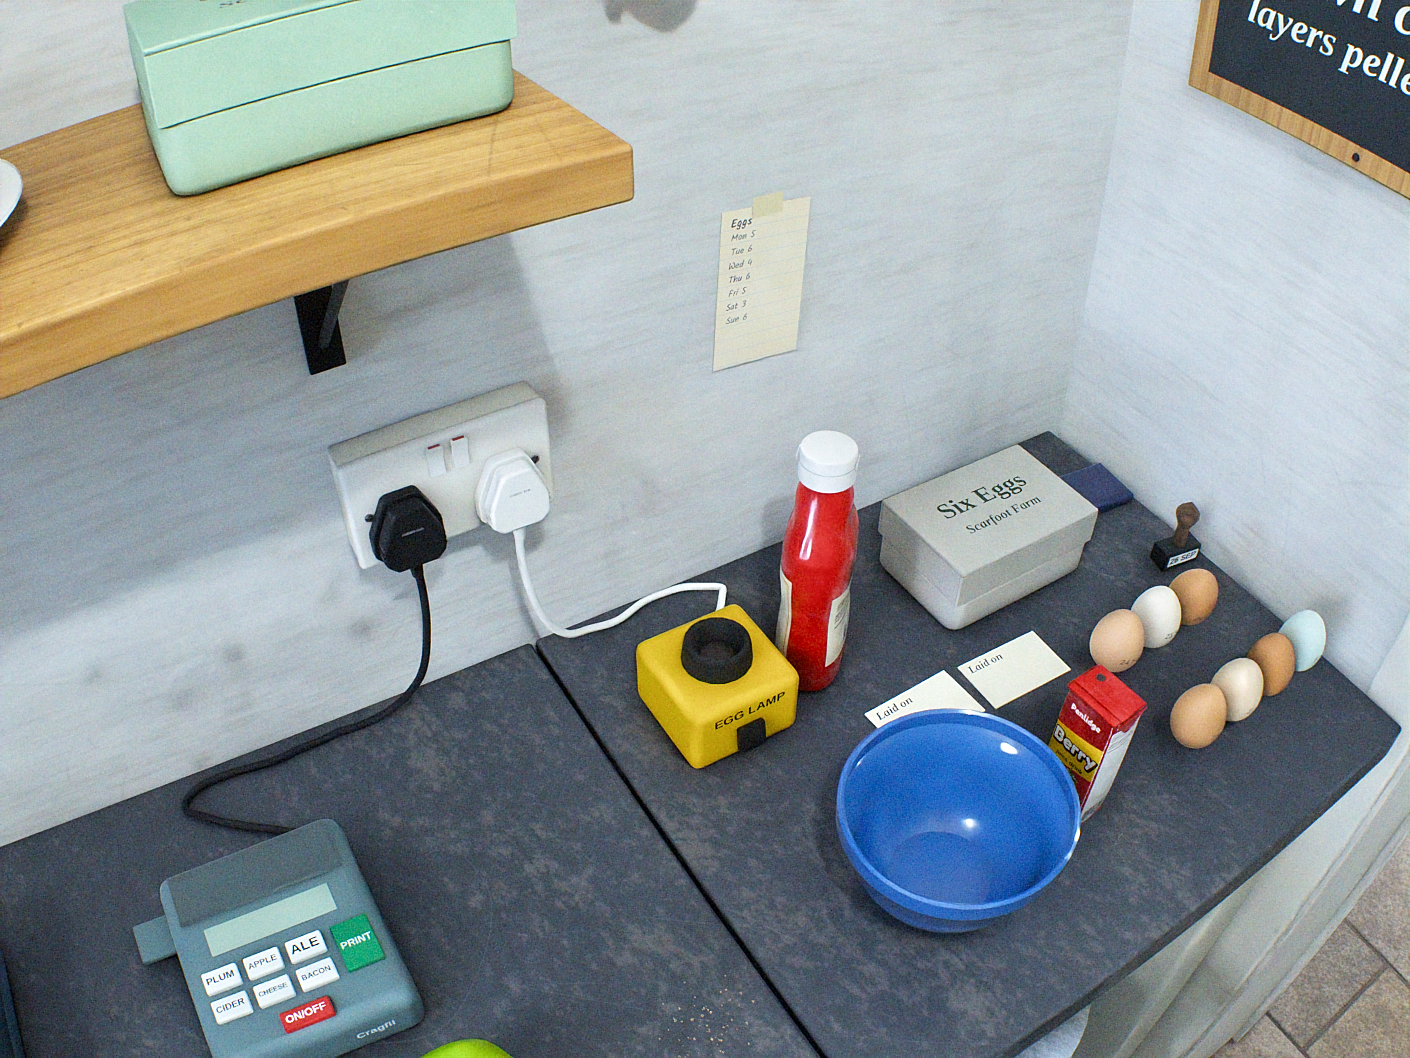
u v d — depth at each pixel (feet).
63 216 1.406
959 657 2.988
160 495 2.261
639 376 2.757
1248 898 3.506
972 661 2.971
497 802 2.658
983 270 3.151
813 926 2.395
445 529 2.558
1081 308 3.493
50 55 1.643
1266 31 2.428
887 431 3.355
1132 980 3.749
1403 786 3.006
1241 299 2.907
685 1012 2.242
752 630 2.806
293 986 2.113
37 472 2.069
